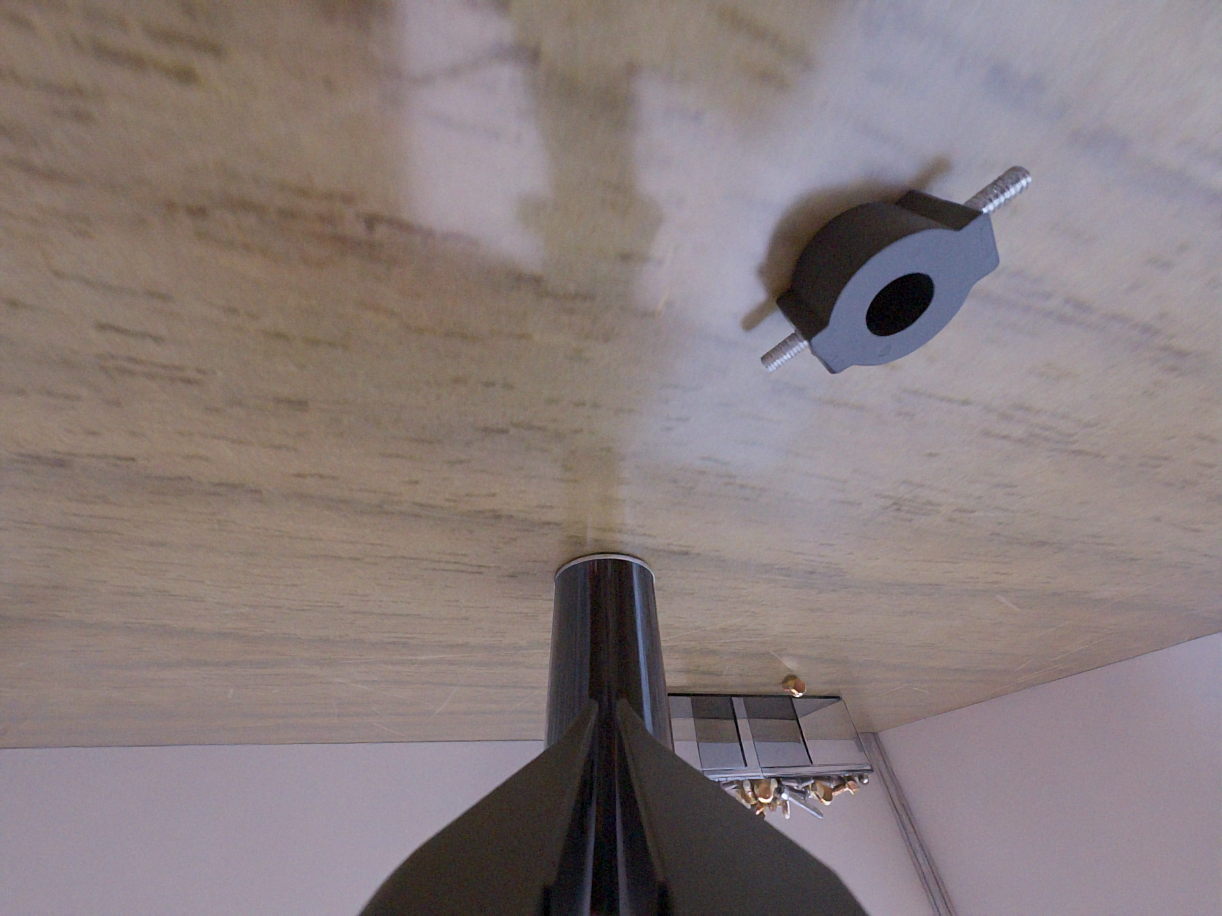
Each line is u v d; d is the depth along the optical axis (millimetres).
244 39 69
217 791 409
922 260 81
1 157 78
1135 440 163
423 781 464
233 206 86
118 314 101
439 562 196
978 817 520
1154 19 75
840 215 95
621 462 153
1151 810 391
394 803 444
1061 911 436
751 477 164
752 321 114
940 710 565
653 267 101
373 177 84
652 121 81
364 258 96
